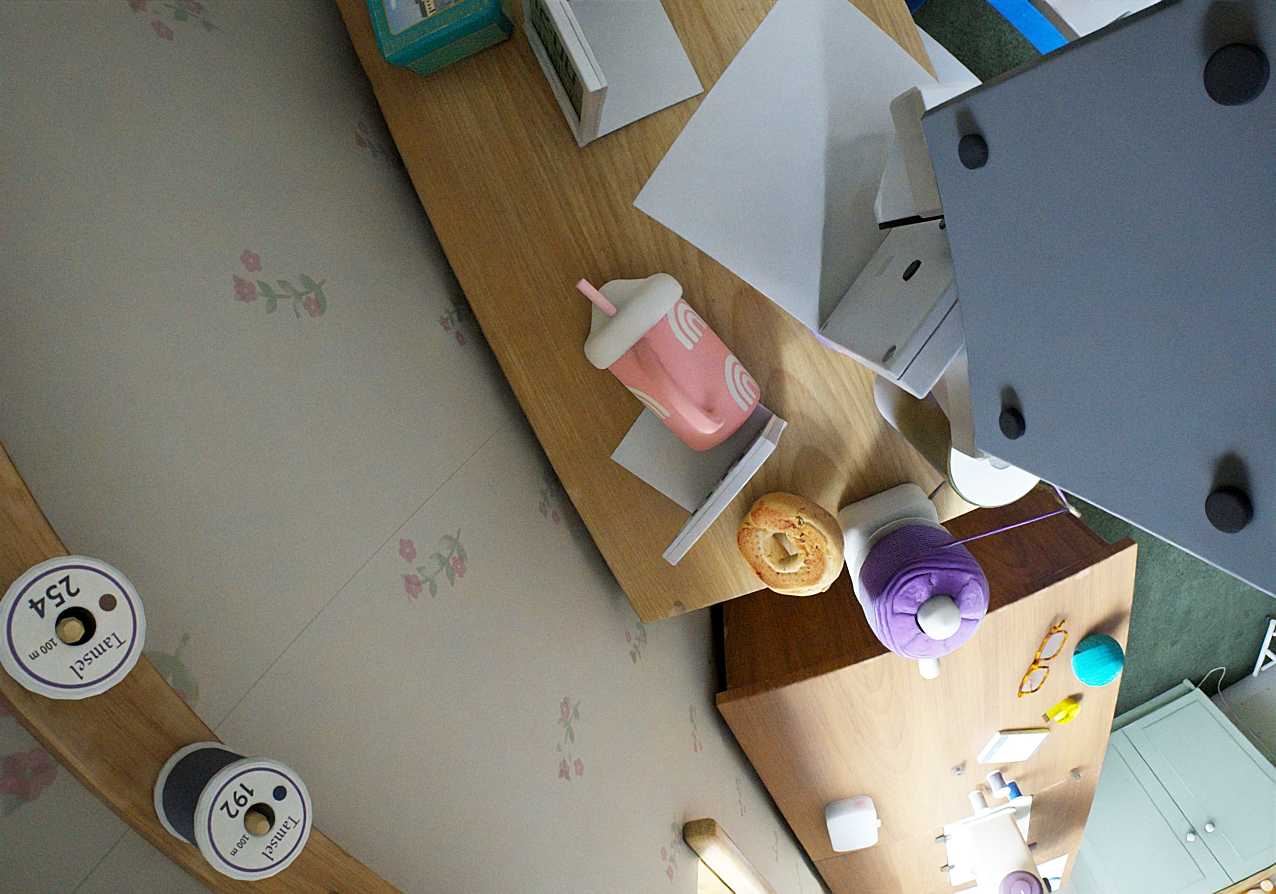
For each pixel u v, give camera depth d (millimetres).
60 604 56
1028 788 677
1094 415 62
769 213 169
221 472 161
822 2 137
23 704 60
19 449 89
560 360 394
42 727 62
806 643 652
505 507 371
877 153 160
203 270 173
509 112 327
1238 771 1099
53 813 68
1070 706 573
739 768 657
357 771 166
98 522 108
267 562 169
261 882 89
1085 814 726
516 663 306
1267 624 1411
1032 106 53
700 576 458
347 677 184
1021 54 859
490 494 358
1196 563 1313
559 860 249
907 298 114
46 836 64
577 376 398
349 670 187
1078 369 63
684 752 499
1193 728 1333
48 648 52
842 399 390
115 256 131
